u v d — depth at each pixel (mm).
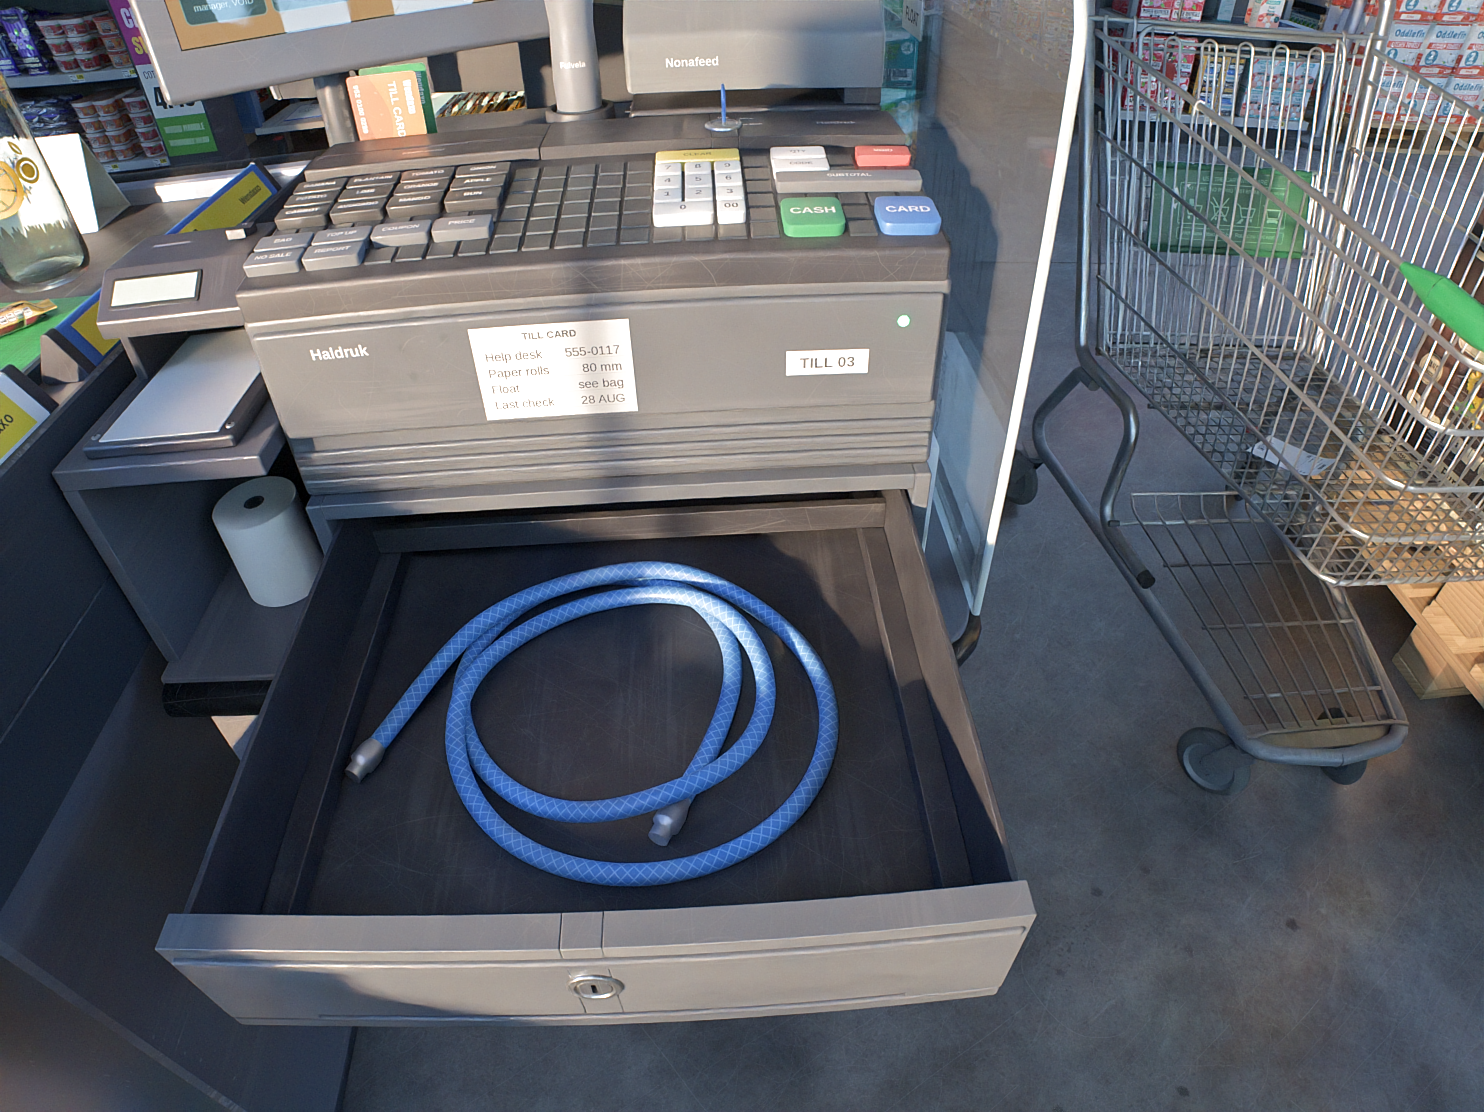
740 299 501
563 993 394
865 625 627
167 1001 656
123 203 906
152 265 531
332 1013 405
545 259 480
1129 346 1487
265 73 621
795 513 665
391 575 644
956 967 402
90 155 843
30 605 490
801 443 570
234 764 802
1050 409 1650
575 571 672
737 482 583
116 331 527
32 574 493
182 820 707
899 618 606
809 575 666
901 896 380
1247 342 1043
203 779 746
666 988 395
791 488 589
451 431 550
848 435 571
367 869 483
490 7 677
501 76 975
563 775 534
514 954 363
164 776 687
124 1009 604
